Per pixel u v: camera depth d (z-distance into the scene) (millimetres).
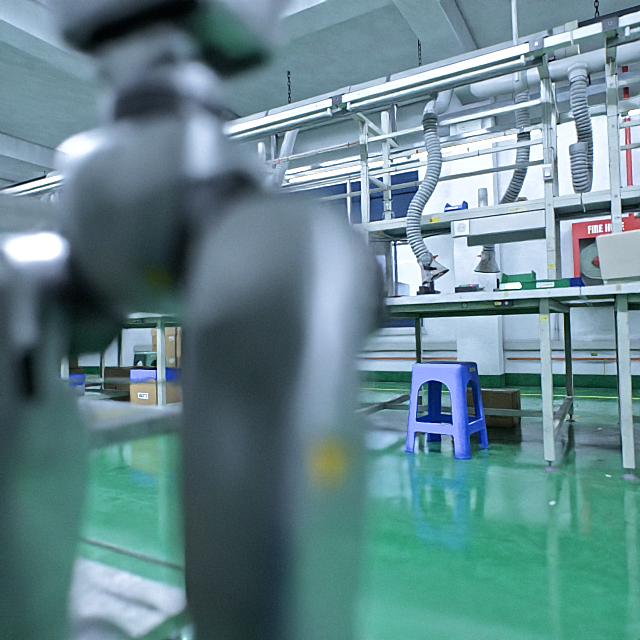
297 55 5191
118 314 377
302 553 220
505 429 3222
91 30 404
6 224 656
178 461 245
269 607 219
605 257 2282
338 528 238
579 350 5387
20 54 5054
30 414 346
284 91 5954
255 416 227
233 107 6341
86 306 375
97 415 862
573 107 2754
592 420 3461
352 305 249
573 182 2727
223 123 354
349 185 6909
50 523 363
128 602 908
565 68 2779
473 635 1059
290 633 219
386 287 296
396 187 3495
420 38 4416
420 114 6284
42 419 353
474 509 1801
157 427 853
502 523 1665
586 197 2587
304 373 227
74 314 378
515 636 1052
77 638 404
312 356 229
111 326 407
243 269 250
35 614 355
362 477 259
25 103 6101
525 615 1128
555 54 3127
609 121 2539
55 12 347
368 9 4009
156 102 331
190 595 237
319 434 226
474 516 1733
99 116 6506
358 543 261
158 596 926
